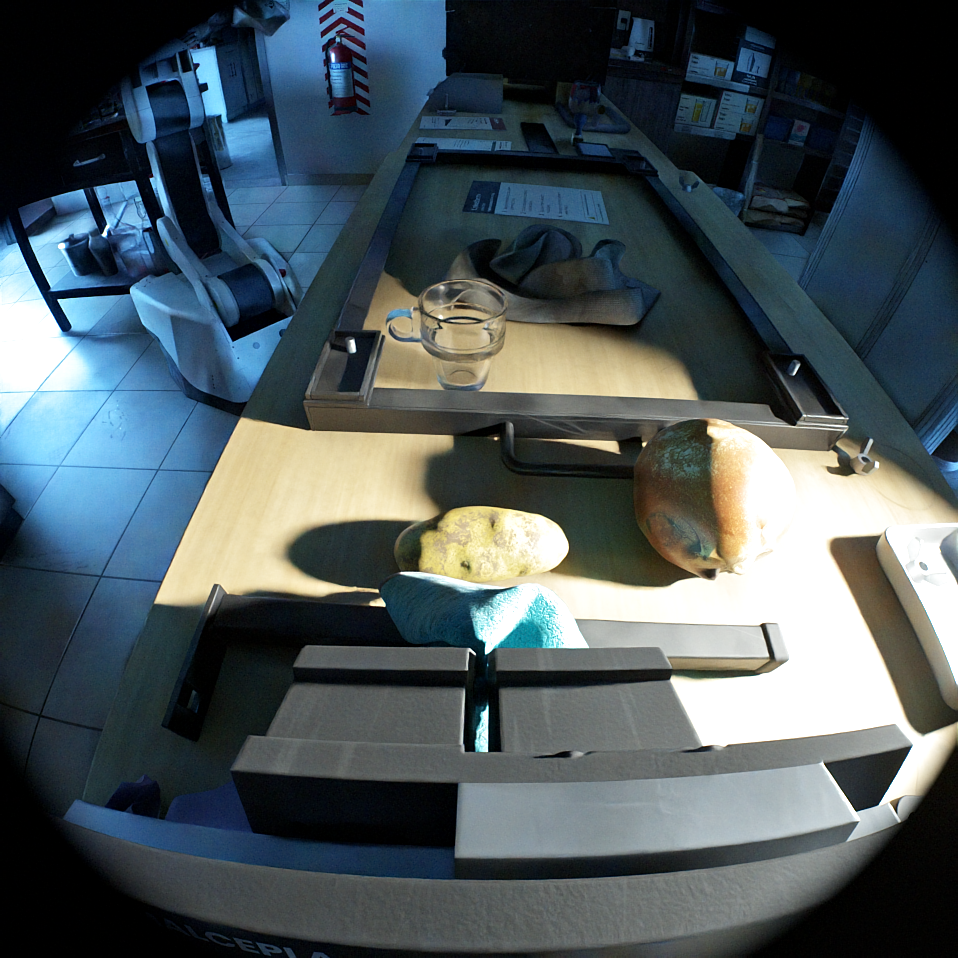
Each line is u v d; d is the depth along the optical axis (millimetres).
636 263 562
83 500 1380
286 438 353
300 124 2895
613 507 321
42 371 1803
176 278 1532
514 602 167
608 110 1240
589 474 321
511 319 462
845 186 1634
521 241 504
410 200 674
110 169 1456
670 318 482
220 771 210
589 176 784
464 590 187
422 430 356
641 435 356
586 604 274
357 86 2723
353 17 2402
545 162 794
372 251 503
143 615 1155
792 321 496
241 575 279
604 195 721
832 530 314
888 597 280
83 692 1017
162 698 230
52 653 1068
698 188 784
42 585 1186
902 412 1439
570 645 185
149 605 1174
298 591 274
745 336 468
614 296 432
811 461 356
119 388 1729
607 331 460
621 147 1012
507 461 324
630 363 427
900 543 298
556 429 353
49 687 1014
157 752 213
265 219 2794
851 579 288
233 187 3220
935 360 1289
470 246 486
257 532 299
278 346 428
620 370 420
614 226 637
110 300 2170
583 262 439
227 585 274
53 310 1901
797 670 250
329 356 372
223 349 1411
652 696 62
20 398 1691
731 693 242
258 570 281
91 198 2001
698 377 418
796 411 345
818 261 1852
